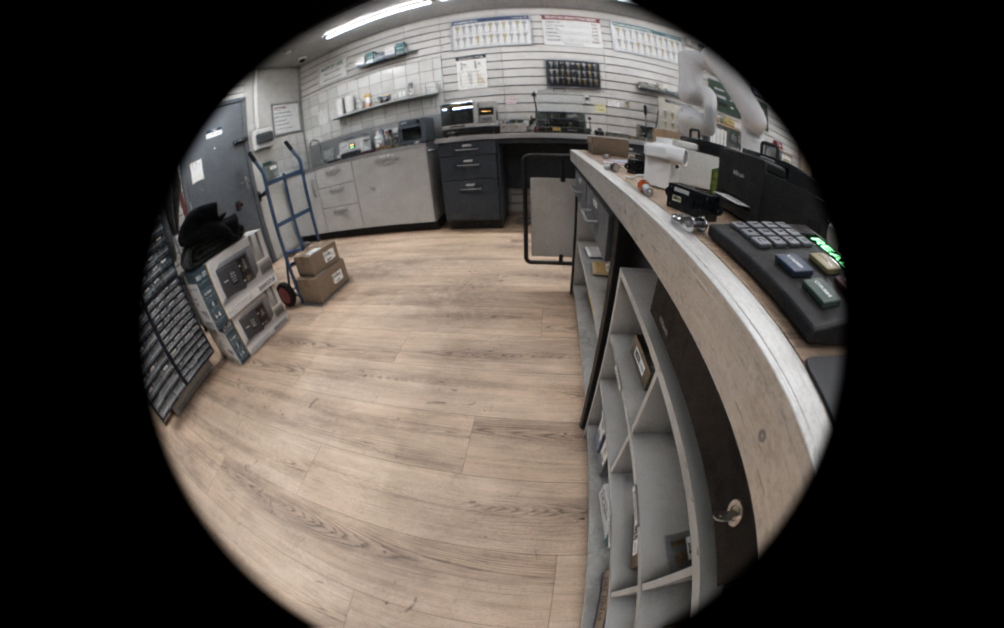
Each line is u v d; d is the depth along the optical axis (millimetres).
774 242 189
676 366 309
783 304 145
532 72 2198
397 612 513
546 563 645
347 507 789
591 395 896
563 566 631
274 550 598
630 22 1569
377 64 2214
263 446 952
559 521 749
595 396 845
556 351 1357
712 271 201
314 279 1742
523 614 518
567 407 1099
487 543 709
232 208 2014
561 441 981
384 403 1161
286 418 1084
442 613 524
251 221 2318
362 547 679
